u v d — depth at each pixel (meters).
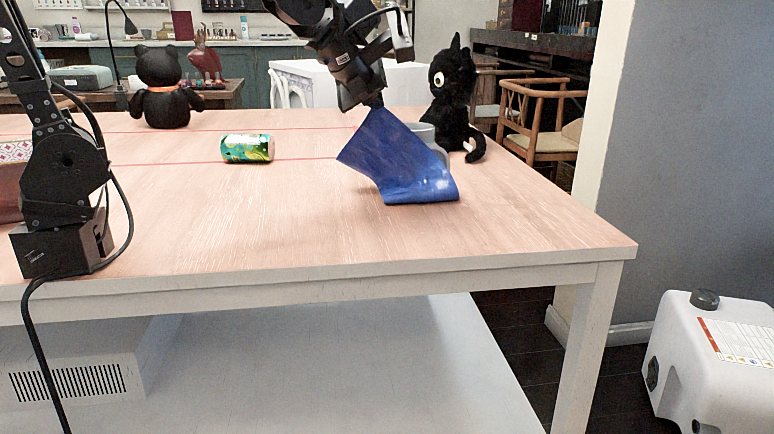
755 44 1.347
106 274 0.635
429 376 1.222
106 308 0.653
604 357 1.645
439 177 0.889
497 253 0.695
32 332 0.585
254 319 1.448
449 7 4.318
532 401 1.456
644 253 1.575
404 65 2.259
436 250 0.703
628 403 1.450
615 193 1.463
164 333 1.288
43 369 0.603
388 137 0.900
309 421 1.086
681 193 1.506
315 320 1.445
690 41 1.310
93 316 0.655
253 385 1.190
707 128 1.428
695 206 1.535
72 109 2.235
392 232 0.761
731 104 1.410
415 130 0.941
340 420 1.089
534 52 3.412
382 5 4.216
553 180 3.028
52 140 0.573
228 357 1.287
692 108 1.393
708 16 1.291
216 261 0.669
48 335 1.145
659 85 1.346
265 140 1.080
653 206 1.507
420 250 0.703
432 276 0.706
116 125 1.484
